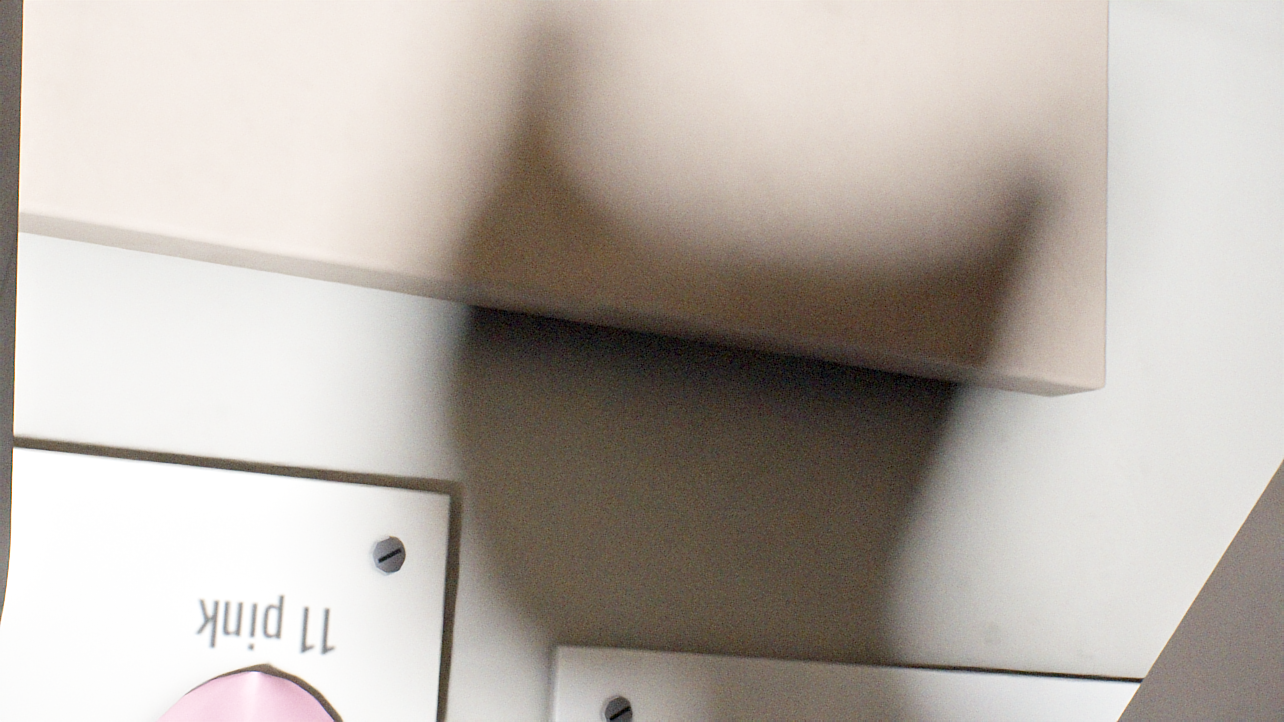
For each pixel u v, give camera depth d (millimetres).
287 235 308
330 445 330
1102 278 397
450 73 327
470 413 344
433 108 324
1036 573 406
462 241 324
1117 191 432
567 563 350
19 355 306
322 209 312
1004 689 392
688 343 370
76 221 293
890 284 368
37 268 309
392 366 338
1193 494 432
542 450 351
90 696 296
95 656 298
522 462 348
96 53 296
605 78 342
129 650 300
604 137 340
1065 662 407
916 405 396
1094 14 405
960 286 377
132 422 314
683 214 347
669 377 367
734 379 374
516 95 332
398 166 319
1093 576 414
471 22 330
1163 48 446
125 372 314
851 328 362
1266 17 465
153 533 305
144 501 304
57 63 293
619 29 345
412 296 342
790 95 362
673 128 348
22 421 305
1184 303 438
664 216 345
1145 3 445
